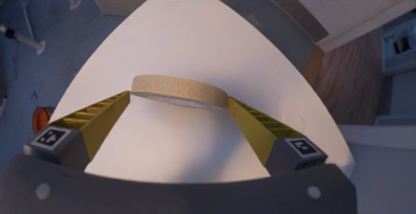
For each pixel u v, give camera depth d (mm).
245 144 238
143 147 233
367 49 1143
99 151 230
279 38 1063
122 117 235
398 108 696
